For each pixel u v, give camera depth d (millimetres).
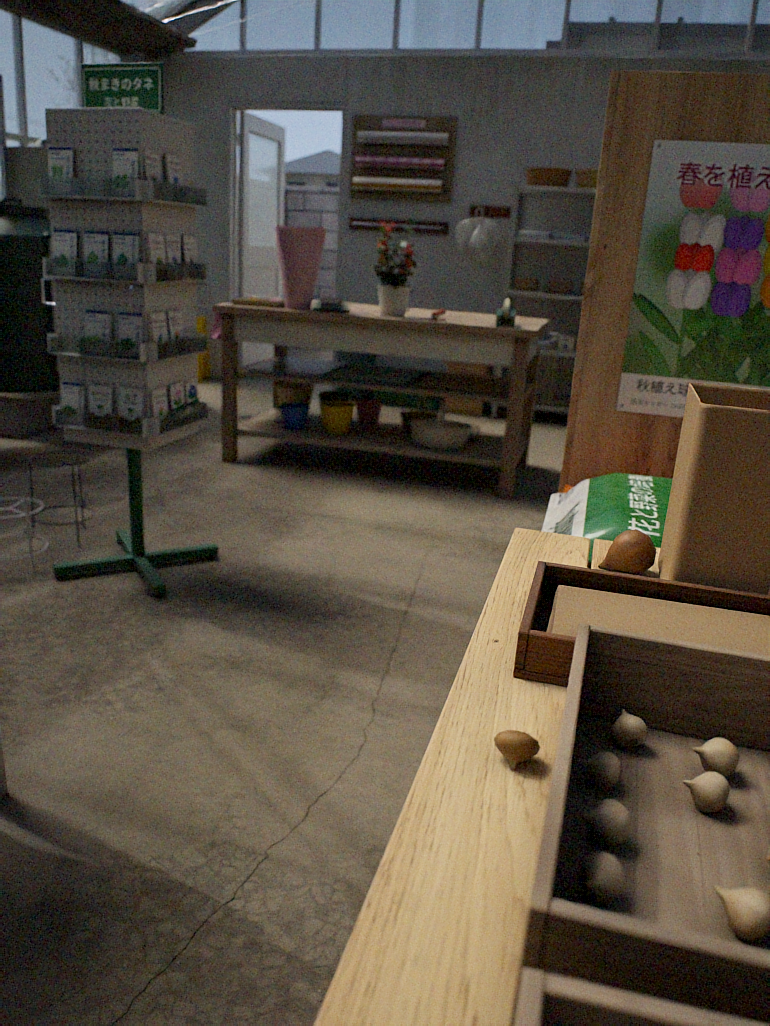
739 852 438
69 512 3152
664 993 301
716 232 1734
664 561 820
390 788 1652
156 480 3631
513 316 3419
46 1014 1116
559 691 610
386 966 365
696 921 389
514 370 3484
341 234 5750
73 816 1512
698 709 538
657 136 1714
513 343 3461
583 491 1297
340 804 1595
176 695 1940
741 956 288
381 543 3023
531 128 5210
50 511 3151
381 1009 344
